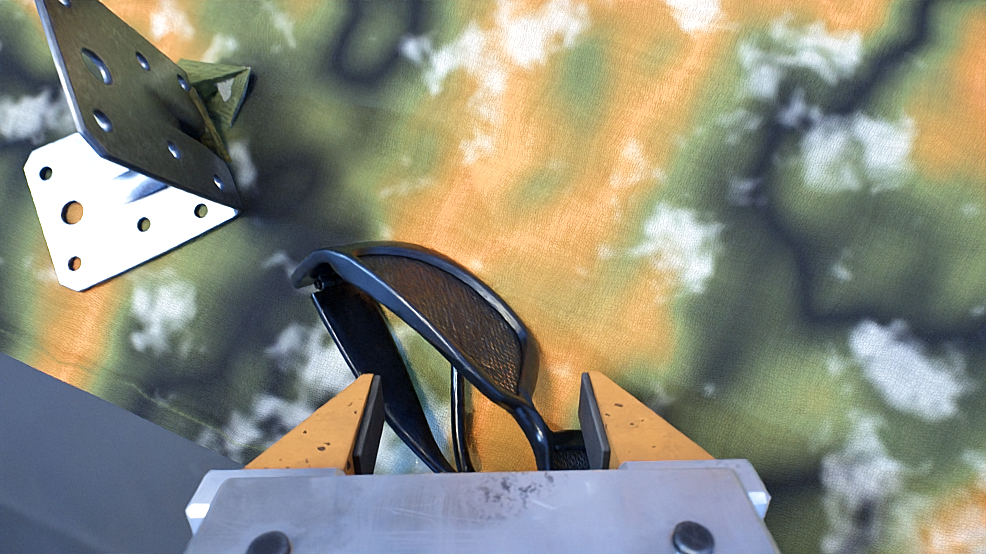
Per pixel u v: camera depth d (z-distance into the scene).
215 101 0.197
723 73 0.180
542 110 0.189
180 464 0.186
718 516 0.089
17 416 0.192
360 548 0.084
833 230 0.178
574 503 0.091
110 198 0.195
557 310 0.182
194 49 0.201
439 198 0.189
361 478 0.096
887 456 0.170
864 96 0.178
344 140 0.194
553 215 0.186
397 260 0.172
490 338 0.165
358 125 0.194
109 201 0.195
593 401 0.147
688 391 0.176
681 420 0.175
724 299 0.179
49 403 0.192
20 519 0.187
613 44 0.184
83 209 0.198
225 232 0.193
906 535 0.167
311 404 0.184
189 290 0.191
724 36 0.184
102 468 0.188
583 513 0.089
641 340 0.179
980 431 0.169
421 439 0.165
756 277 0.179
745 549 0.084
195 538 0.085
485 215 0.187
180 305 0.191
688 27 0.185
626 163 0.186
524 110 0.190
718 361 0.176
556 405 0.178
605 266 0.182
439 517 0.089
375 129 0.194
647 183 0.185
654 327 0.179
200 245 0.193
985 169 0.174
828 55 0.182
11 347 0.193
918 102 0.178
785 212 0.180
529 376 0.160
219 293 0.191
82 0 0.145
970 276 0.174
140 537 0.184
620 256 0.182
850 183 0.178
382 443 0.181
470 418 0.180
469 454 0.170
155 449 0.187
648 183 0.184
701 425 0.174
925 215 0.176
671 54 0.182
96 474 0.187
